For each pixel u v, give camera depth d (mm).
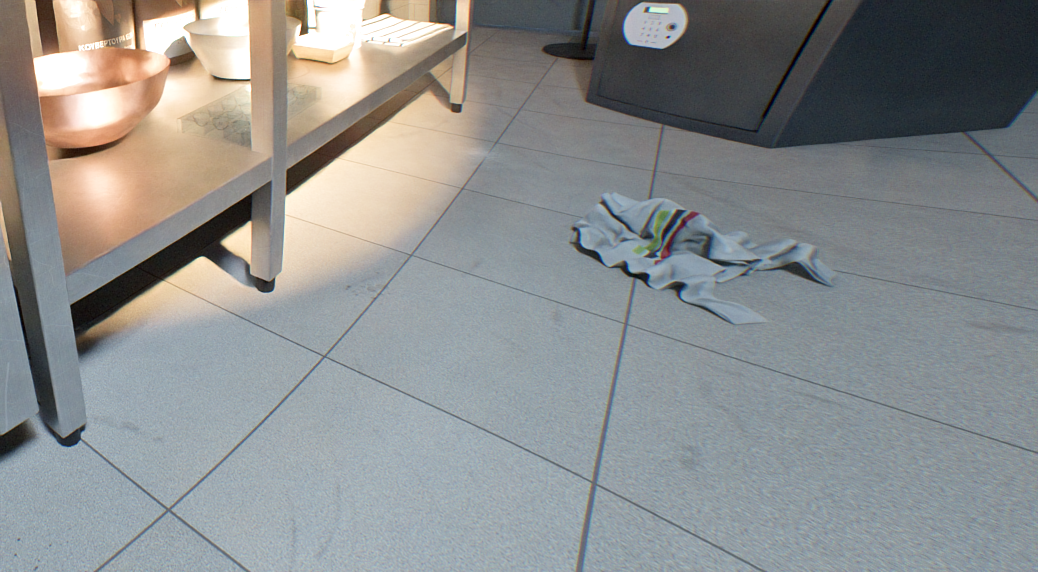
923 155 961
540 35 2219
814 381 564
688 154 1062
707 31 1111
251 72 783
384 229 1008
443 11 2639
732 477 481
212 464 608
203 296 919
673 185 958
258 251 876
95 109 799
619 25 1293
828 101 999
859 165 951
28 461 653
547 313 709
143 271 1016
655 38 1206
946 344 599
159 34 1332
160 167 816
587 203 948
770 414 533
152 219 677
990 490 468
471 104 1539
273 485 564
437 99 1619
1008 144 968
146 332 857
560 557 434
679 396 558
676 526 448
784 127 1021
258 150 817
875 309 648
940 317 633
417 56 1199
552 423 551
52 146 901
